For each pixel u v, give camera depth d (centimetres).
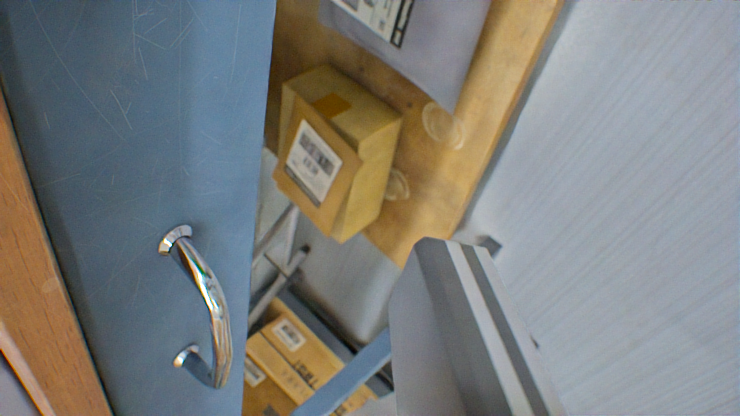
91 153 22.3
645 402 123.0
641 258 107.2
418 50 86.2
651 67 89.4
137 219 27.1
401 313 11.6
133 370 35.9
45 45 17.9
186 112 25.1
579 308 123.6
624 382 124.5
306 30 109.5
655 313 110.7
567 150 107.4
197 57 23.5
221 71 25.1
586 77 97.9
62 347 25.2
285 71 119.9
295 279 197.8
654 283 107.7
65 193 22.5
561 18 95.8
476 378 8.4
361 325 190.4
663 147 94.3
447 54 84.9
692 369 110.5
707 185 92.0
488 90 88.2
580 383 134.1
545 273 125.6
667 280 105.5
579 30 94.7
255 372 182.2
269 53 26.8
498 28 81.9
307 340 190.1
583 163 106.4
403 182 111.5
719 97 84.3
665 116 91.6
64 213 23.2
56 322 23.8
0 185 17.4
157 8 20.4
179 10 21.2
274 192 169.7
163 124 24.4
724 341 102.8
